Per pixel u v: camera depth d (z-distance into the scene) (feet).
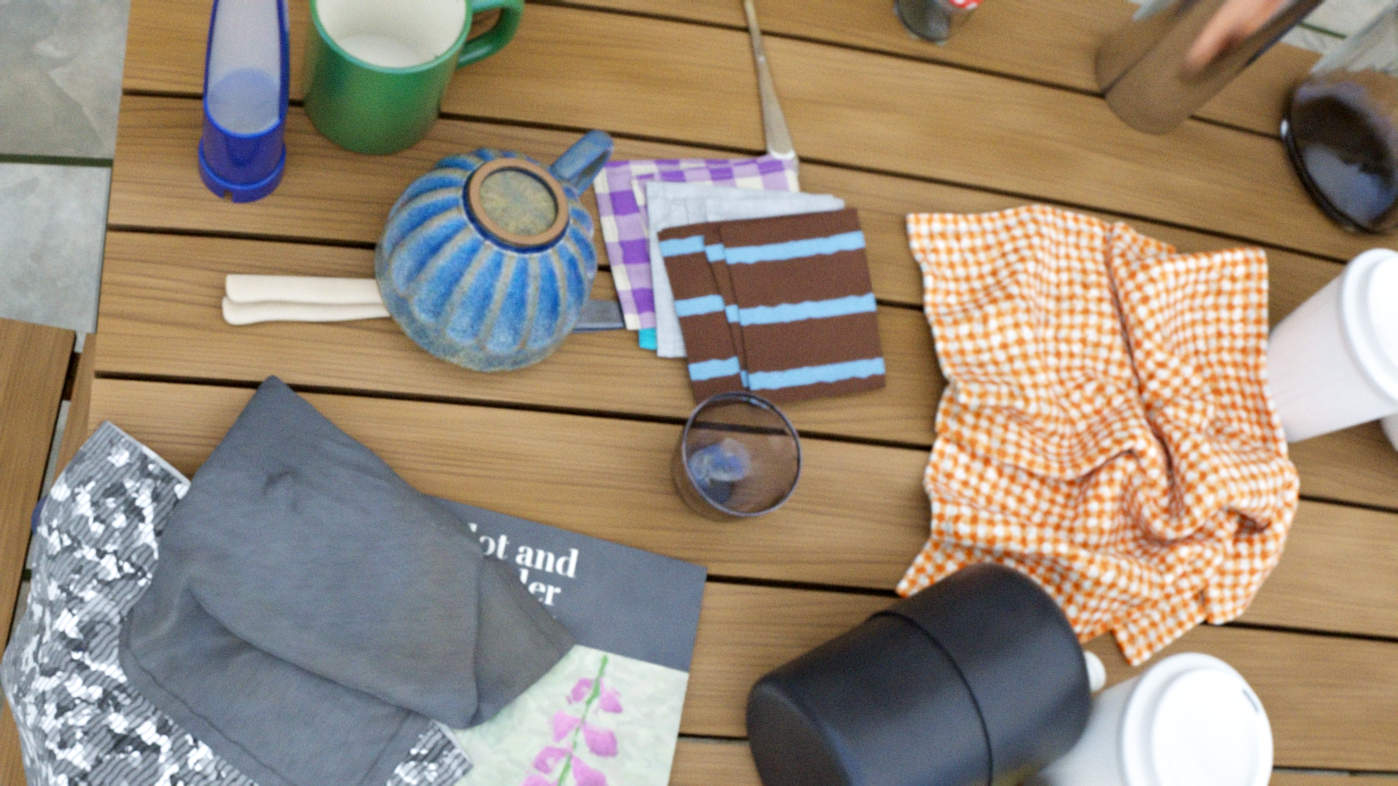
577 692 2.459
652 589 2.490
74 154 5.224
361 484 2.427
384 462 2.480
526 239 2.308
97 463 2.512
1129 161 2.666
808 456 2.549
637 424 2.557
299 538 2.376
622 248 2.602
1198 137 2.681
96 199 5.187
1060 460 2.487
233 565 2.367
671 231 2.579
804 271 2.548
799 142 2.657
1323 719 2.468
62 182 5.199
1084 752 2.205
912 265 2.616
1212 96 2.515
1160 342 2.484
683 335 2.547
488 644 2.458
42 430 3.510
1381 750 2.457
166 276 2.599
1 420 3.514
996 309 2.523
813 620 2.498
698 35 2.695
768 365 2.539
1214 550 2.362
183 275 2.599
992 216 2.623
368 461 2.457
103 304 2.589
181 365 2.570
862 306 2.539
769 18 2.705
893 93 2.680
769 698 2.258
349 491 2.416
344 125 2.549
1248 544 2.422
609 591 2.489
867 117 2.669
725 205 2.585
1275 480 2.338
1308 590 2.513
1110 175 2.659
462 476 2.539
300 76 2.669
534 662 2.439
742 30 2.717
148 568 2.470
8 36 5.302
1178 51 2.426
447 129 2.652
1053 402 2.471
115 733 2.422
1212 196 2.657
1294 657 2.489
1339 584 2.515
